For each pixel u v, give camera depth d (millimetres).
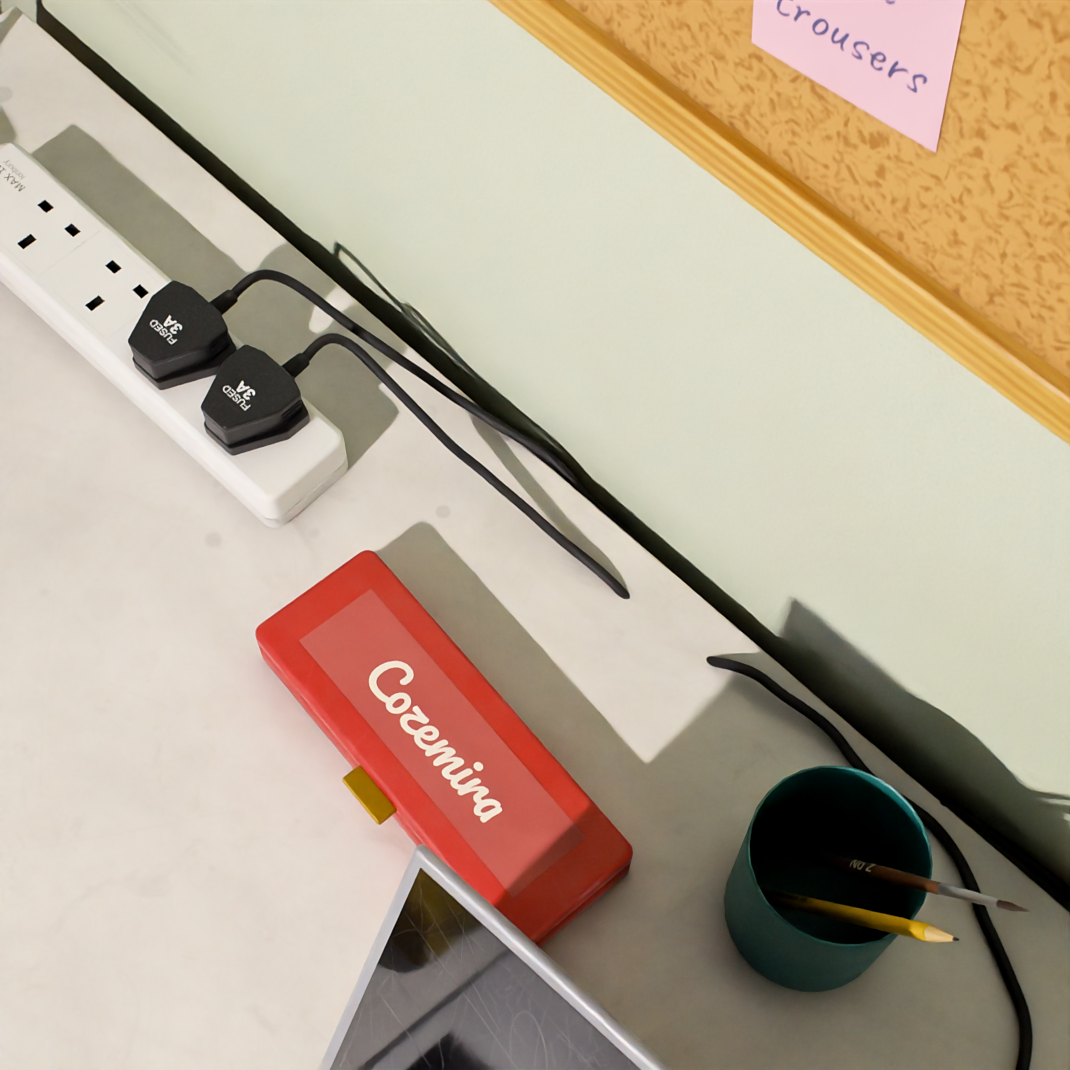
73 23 1085
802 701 886
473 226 862
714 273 723
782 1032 826
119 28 1034
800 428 758
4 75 1064
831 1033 827
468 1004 654
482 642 909
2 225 974
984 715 816
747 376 761
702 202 694
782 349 725
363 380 977
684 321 769
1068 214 533
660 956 840
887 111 560
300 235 1045
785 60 581
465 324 952
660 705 896
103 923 844
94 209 1024
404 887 645
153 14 981
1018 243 558
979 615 756
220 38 935
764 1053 822
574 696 897
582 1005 610
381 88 834
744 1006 831
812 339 702
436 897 634
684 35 613
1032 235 551
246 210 1026
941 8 513
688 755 884
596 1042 613
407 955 665
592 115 711
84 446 956
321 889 852
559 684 900
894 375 677
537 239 820
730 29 592
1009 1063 823
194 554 929
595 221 768
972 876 855
